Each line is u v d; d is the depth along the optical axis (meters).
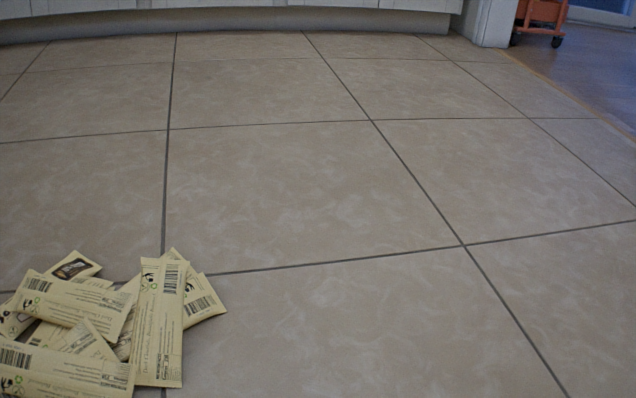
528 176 0.947
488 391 0.516
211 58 1.377
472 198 0.857
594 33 2.472
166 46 1.456
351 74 1.348
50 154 0.858
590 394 0.514
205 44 1.493
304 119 1.067
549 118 1.240
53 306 0.494
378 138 1.021
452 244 0.739
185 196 0.783
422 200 0.836
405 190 0.858
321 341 0.562
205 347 0.537
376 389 0.511
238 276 0.640
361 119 1.094
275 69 1.331
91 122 0.981
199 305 0.567
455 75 1.442
